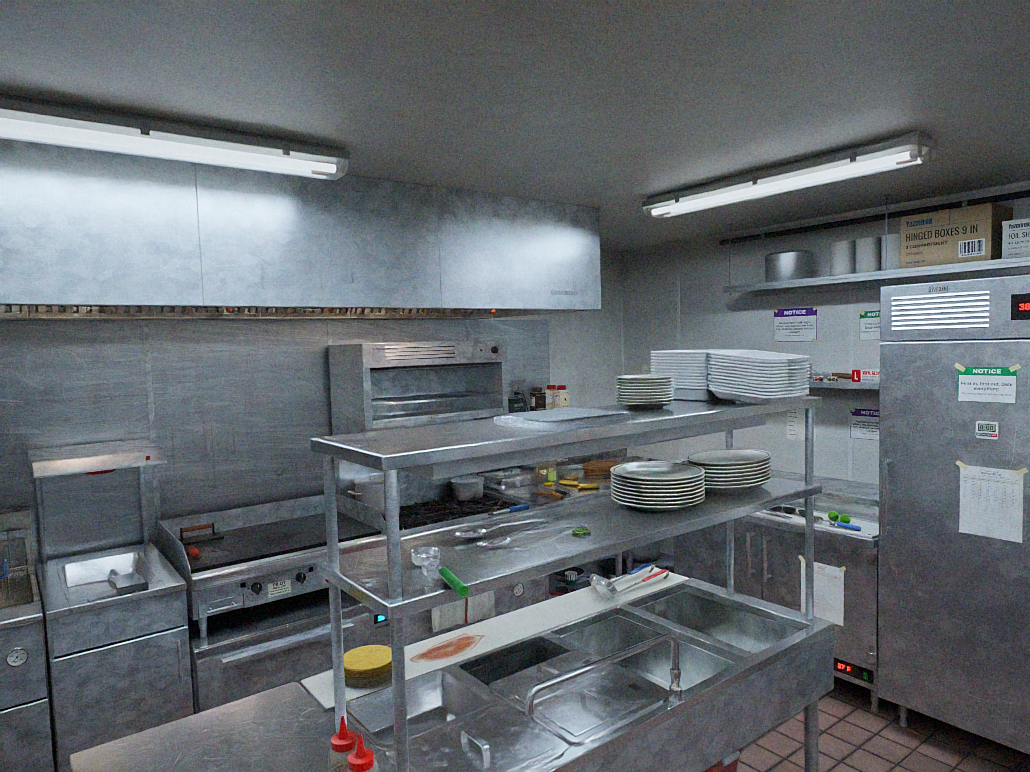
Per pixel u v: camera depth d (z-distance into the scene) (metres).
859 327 3.823
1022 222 2.986
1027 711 2.669
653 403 1.909
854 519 3.412
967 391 2.762
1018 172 2.989
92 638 2.530
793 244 4.104
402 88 1.809
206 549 3.110
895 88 1.916
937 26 1.534
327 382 3.847
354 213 2.698
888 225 3.667
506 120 2.092
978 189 3.323
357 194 2.703
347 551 3.109
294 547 3.100
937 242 3.250
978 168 2.893
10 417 2.981
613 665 1.936
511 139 2.288
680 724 1.733
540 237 3.273
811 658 2.110
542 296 3.293
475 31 1.492
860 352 3.828
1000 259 3.003
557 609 2.356
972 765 2.864
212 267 2.387
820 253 3.975
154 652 2.642
